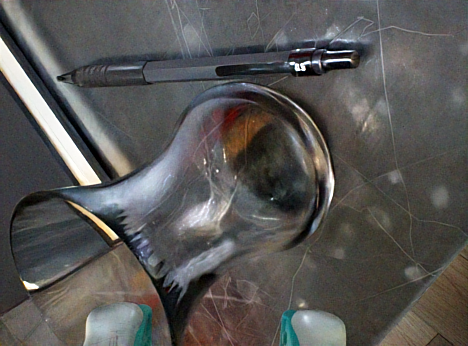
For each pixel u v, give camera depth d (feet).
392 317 0.882
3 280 1.291
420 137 0.748
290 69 0.768
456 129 0.721
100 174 1.068
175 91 0.922
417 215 0.793
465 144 0.723
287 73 0.776
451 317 4.568
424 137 0.746
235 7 0.810
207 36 0.852
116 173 1.066
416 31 0.700
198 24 0.852
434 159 0.750
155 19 0.888
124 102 0.987
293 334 0.523
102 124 1.035
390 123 0.762
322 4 0.746
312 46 0.775
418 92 0.727
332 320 0.537
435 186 0.764
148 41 0.911
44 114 1.058
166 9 0.870
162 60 0.911
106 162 1.068
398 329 4.870
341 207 0.850
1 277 1.290
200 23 0.850
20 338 1.492
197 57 0.876
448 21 0.677
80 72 0.972
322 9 0.748
